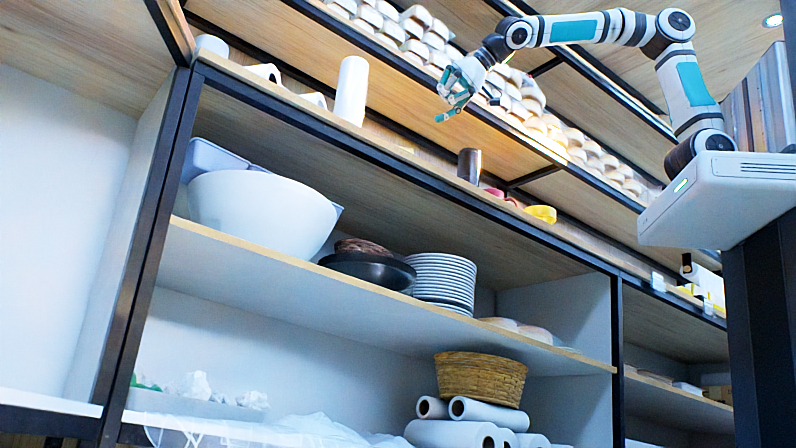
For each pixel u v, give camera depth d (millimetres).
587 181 2168
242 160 1264
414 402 1863
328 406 1679
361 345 1787
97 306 1091
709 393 2554
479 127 1975
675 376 2814
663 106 3225
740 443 1223
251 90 1148
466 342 1579
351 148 1272
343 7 1645
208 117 1289
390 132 2061
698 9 2566
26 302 1140
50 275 1173
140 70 1156
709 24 2637
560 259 1793
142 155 1147
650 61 2910
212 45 1516
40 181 1196
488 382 1516
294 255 1262
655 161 2873
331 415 1679
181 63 1067
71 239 1209
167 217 1000
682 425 2585
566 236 1642
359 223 1745
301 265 1145
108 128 1297
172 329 1465
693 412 2187
